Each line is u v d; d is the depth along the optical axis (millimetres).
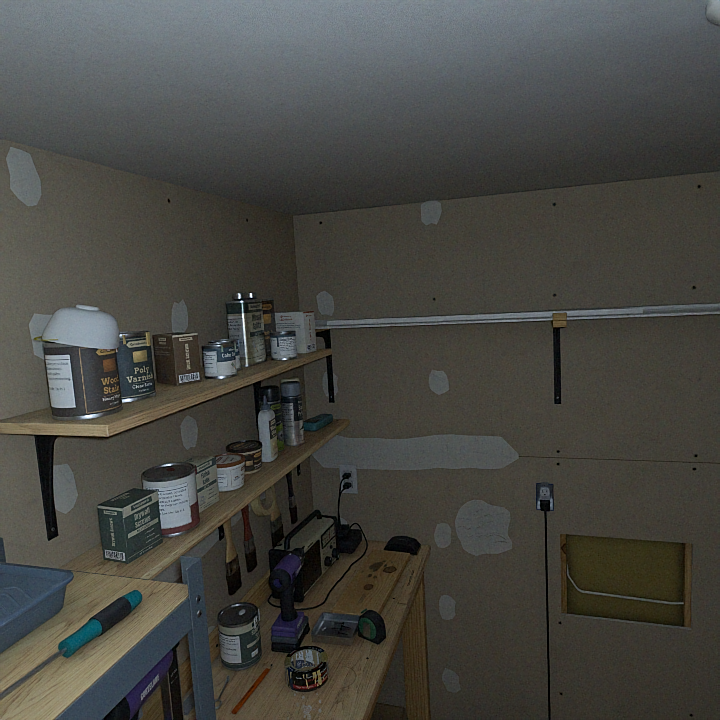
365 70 746
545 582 1982
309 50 674
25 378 986
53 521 1030
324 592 1804
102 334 906
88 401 902
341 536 2055
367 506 2148
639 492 1850
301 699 1337
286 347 1541
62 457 1059
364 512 2155
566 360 1864
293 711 1300
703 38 708
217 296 1585
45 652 659
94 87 751
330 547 1935
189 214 1464
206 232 1539
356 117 947
